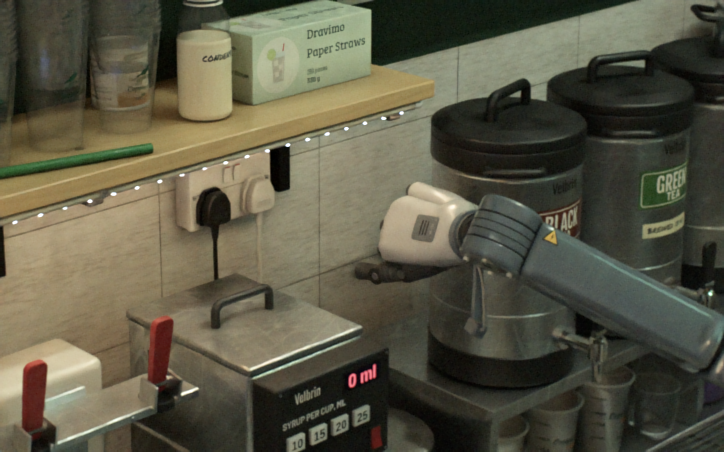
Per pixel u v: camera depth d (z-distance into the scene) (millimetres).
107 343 2263
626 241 2457
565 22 2768
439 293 2374
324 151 2459
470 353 2348
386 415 2071
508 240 1970
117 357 2280
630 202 2439
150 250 2278
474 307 2040
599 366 2297
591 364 2303
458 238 2060
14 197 1794
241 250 2391
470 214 2064
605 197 2444
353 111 2109
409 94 2171
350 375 2009
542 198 2269
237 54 2102
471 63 2634
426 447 2281
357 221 2538
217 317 2073
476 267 2062
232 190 2307
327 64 2168
